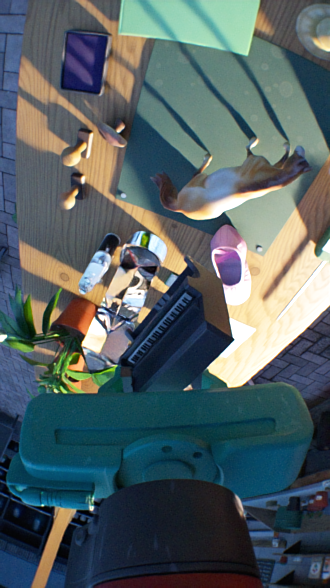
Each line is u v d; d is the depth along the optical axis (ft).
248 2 0.910
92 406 0.752
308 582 6.893
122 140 1.479
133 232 2.081
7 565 31.199
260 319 2.374
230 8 0.951
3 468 25.207
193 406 0.745
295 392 0.751
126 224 2.046
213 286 1.007
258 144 1.436
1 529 23.155
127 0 1.003
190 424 0.694
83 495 0.567
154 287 2.418
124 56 1.258
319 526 7.977
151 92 1.369
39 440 0.648
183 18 1.032
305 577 7.166
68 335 2.634
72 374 2.846
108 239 2.086
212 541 0.382
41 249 2.425
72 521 25.598
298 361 7.751
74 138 1.662
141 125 1.516
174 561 0.347
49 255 2.453
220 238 1.777
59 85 1.427
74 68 1.311
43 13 1.113
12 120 4.805
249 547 0.409
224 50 1.133
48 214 2.139
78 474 0.594
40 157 1.802
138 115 1.477
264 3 0.918
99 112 1.514
